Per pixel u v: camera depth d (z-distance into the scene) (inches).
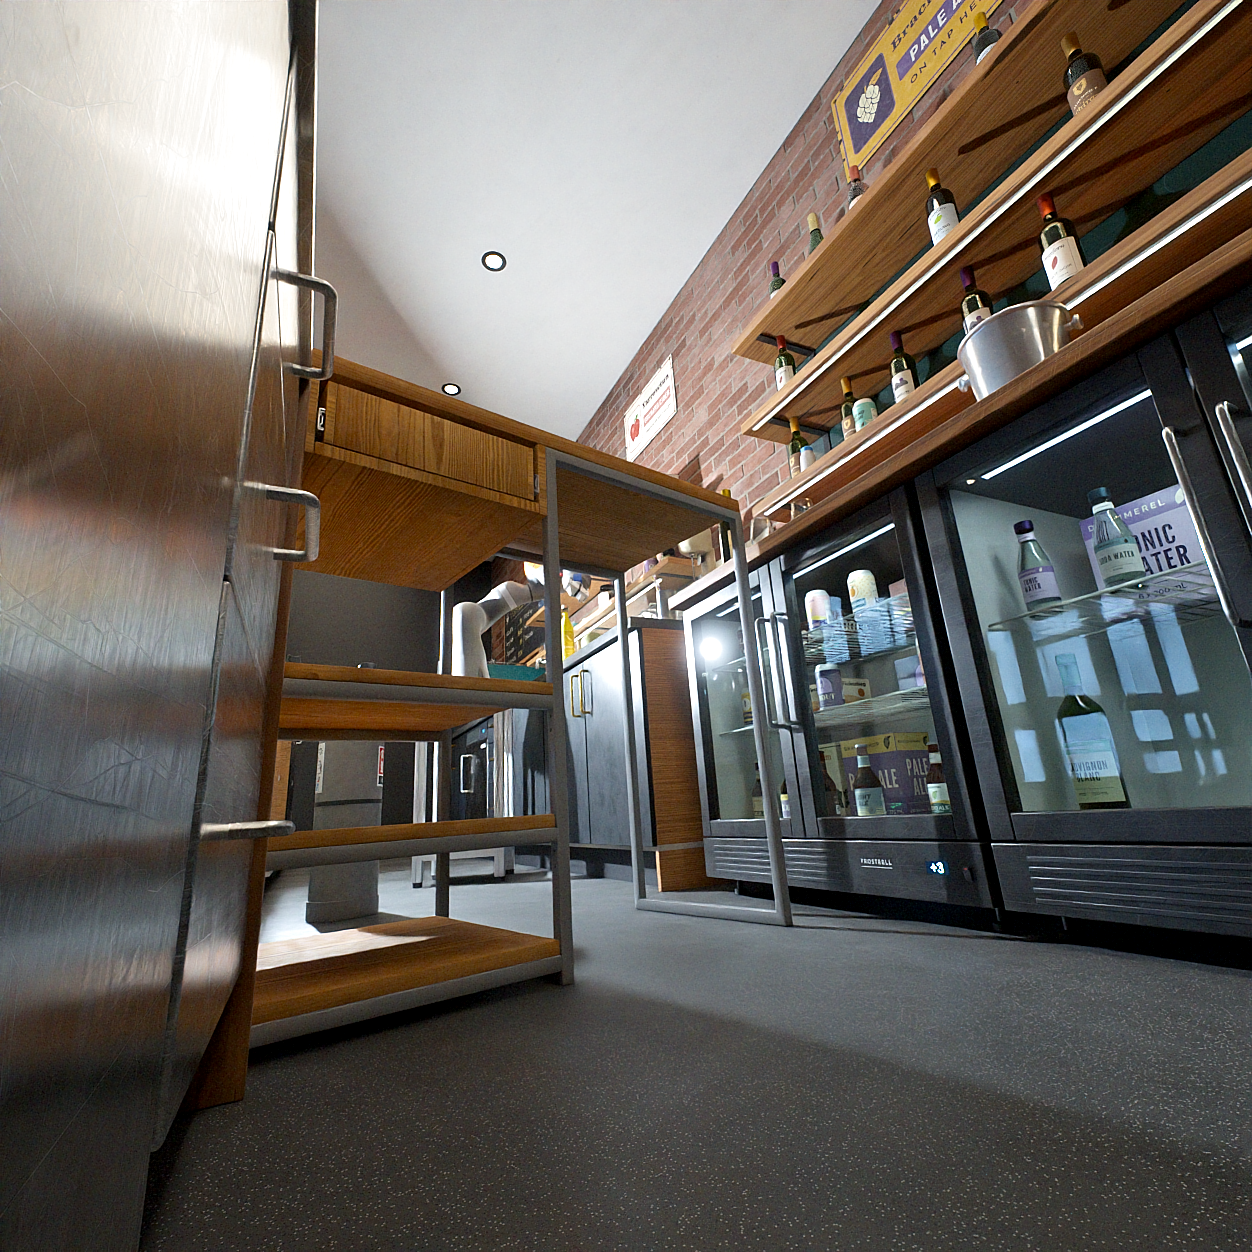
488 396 171.17
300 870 172.26
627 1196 17.34
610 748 93.21
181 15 7.65
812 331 94.34
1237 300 33.78
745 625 59.85
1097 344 38.64
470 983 35.50
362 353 152.44
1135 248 48.57
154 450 7.98
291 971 36.03
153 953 10.14
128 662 7.59
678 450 135.90
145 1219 17.78
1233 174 43.48
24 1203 5.71
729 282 122.53
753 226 116.58
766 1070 24.81
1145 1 56.81
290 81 19.09
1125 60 61.27
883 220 76.80
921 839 50.62
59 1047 6.29
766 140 109.65
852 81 95.38
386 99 99.41
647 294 140.82
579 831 101.53
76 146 5.09
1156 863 35.17
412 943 41.92
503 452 46.63
